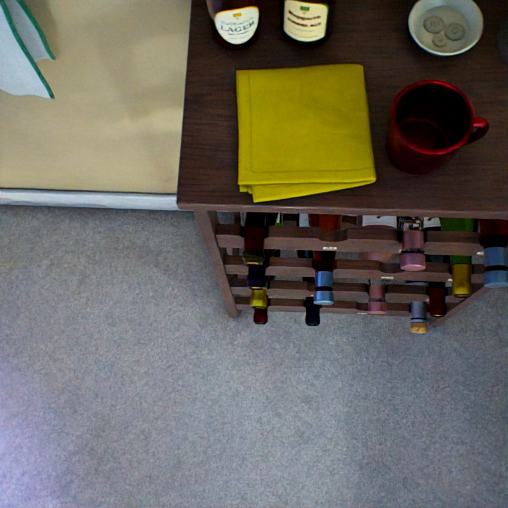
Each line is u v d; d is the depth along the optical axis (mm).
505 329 1610
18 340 1642
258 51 861
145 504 1531
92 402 1596
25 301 1668
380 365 1596
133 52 1044
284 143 819
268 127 825
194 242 1695
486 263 959
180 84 1130
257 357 1611
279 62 856
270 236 986
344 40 861
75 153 1430
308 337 1620
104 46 1032
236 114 838
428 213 800
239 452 1554
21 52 912
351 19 869
